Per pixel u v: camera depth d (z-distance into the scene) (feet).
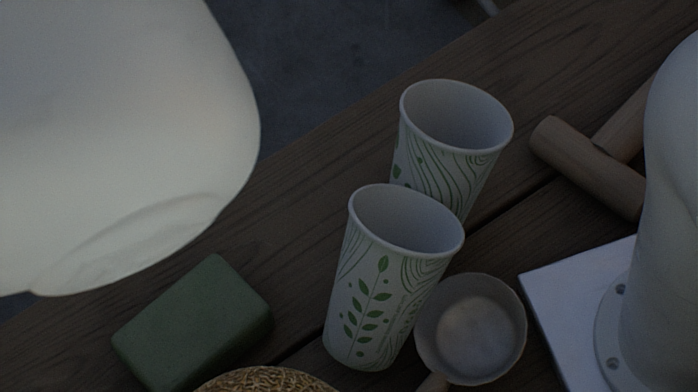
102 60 0.749
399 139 2.931
